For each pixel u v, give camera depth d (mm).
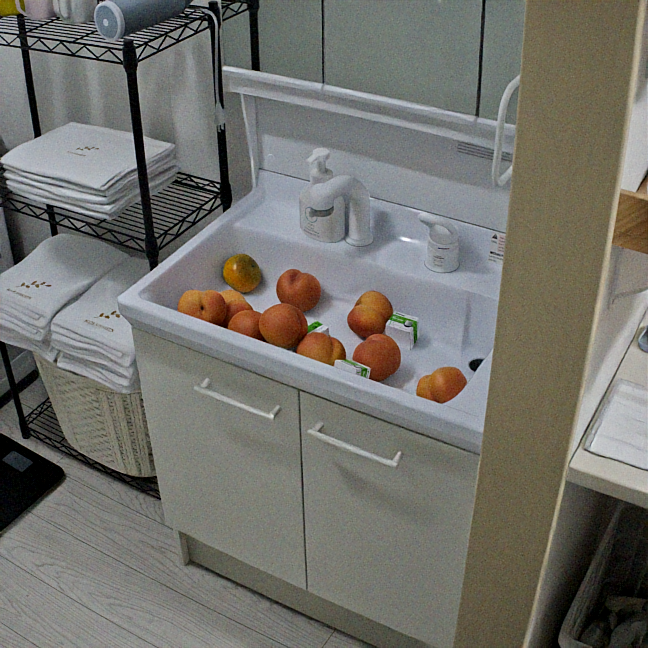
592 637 1791
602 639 1793
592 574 1728
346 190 1784
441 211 1839
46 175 1967
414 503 1643
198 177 2100
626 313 1388
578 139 991
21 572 2200
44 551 2258
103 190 1920
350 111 1734
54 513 2365
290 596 2093
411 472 1605
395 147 1815
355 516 1748
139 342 1809
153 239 1875
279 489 1825
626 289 1317
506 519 1354
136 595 2153
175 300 1843
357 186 1803
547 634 1837
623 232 1070
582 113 972
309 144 1918
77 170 1958
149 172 2020
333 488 1737
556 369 1168
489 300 1741
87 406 2267
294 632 2070
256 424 1754
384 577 1804
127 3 1653
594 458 1302
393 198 1882
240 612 2116
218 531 2024
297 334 1693
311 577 1934
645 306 1585
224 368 1716
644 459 1284
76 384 2233
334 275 1893
